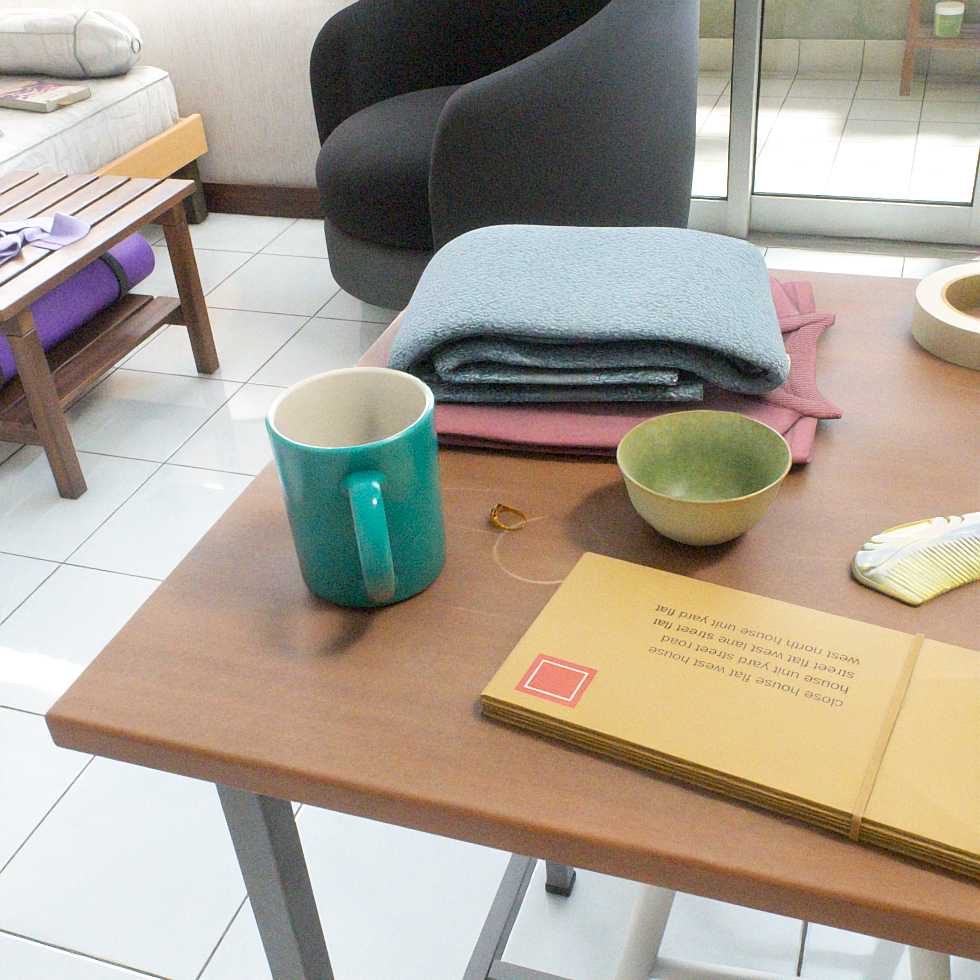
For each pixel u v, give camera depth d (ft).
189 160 9.739
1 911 4.404
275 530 2.123
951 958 3.980
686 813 1.535
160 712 1.757
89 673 1.840
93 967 4.179
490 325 2.220
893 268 8.469
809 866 1.454
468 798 1.580
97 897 4.426
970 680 1.637
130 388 7.757
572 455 2.261
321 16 9.065
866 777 1.505
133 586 5.991
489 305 2.258
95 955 4.219
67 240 6.579
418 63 7.886
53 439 6.462
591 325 2.210
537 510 2.119
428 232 6.669
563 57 5.951
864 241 8.869
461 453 2.294
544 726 1.660
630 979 3.445
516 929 4.188
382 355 2.657
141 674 1.829
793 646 1.718
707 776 1.553
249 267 9.292
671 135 6.501
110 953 4.222
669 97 6.360
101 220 6.871
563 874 4.223
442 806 1.578
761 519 2.050
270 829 1.945
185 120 9.677
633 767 1.605
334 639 1.866
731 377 2.248
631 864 1.512
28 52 9.183
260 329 8.356
